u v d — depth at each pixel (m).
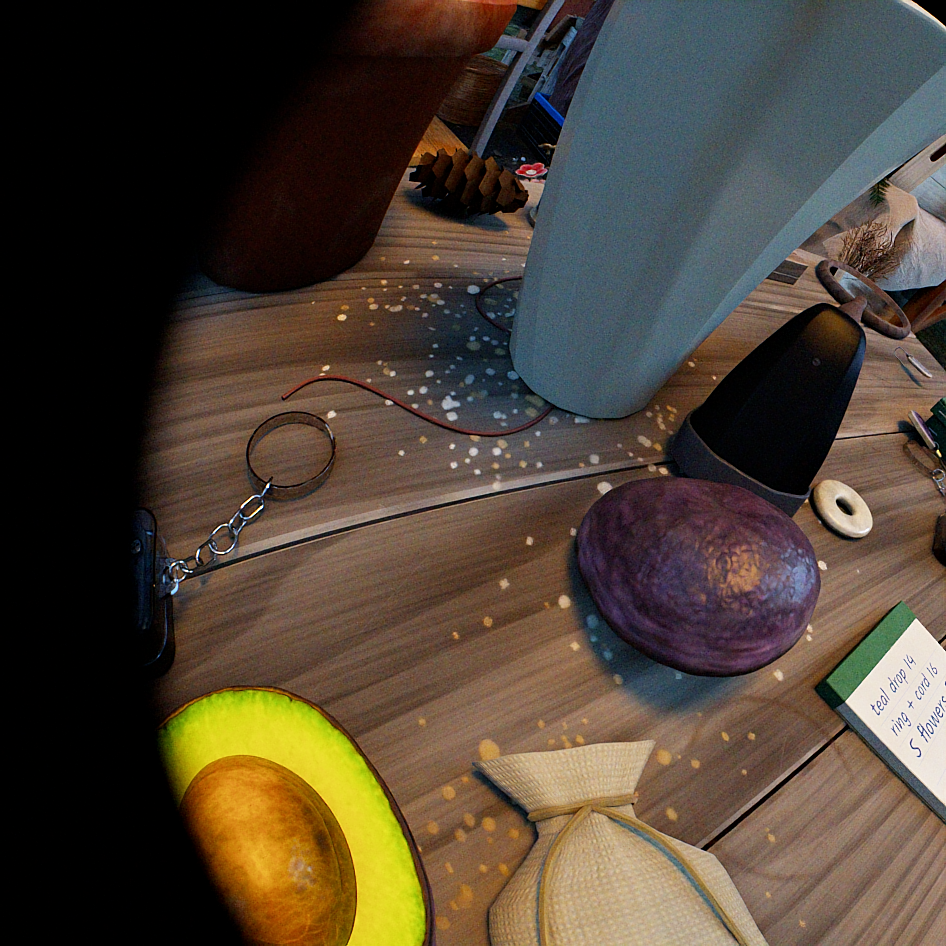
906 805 0.198
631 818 0.114
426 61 0.078
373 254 0.140
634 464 0.207
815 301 0.461
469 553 0.132
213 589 0.057
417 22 0.058
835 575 0.255
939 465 0.409
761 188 0.134
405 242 0.158
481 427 0.156
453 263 0.178
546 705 0.127
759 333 0.349
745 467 0.221
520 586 0.141
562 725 0.127
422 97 0.092
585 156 0.116
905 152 0.148
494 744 0.109
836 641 0.229
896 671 0.231
